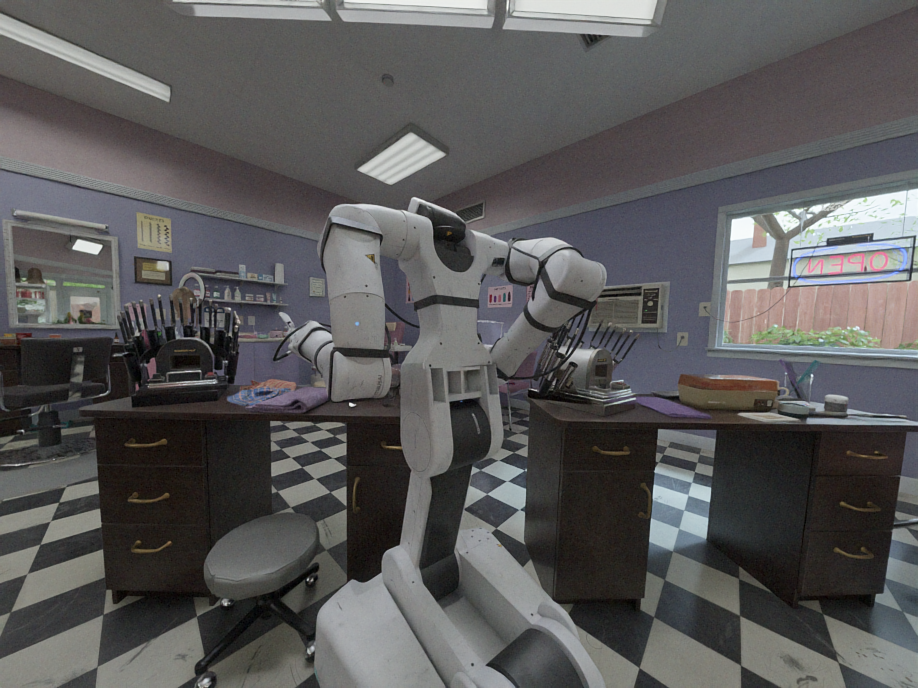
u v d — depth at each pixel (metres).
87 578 1.185
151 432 1.020
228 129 3.392
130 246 3.333
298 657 0.927
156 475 1.031
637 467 1.050
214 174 3.827
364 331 0.478
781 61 2.345
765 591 1.206
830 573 1.097
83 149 3.039
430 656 0.611
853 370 2.158
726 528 1.407
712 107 2.644
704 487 2.048
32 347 2.023
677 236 2.854
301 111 3.089
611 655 0.955
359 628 0.652
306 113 3.117
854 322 3.812
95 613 1.041
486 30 2.205
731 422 1.018
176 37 2.296
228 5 1.633
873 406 2.100
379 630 0.649
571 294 0.569
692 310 2.795
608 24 1.692
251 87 2.783
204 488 1.041
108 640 0.953
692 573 1.296
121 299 3.310
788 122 2.334
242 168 4.038
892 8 1.936
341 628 0.651
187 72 2.622
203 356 1.177
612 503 1.057
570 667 0.514
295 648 0.953
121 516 1.037
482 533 0.975
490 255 0.745
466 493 0.745
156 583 1.057
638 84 2.645
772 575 1.202
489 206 4.356
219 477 1.109
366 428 1.037
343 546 1.415
